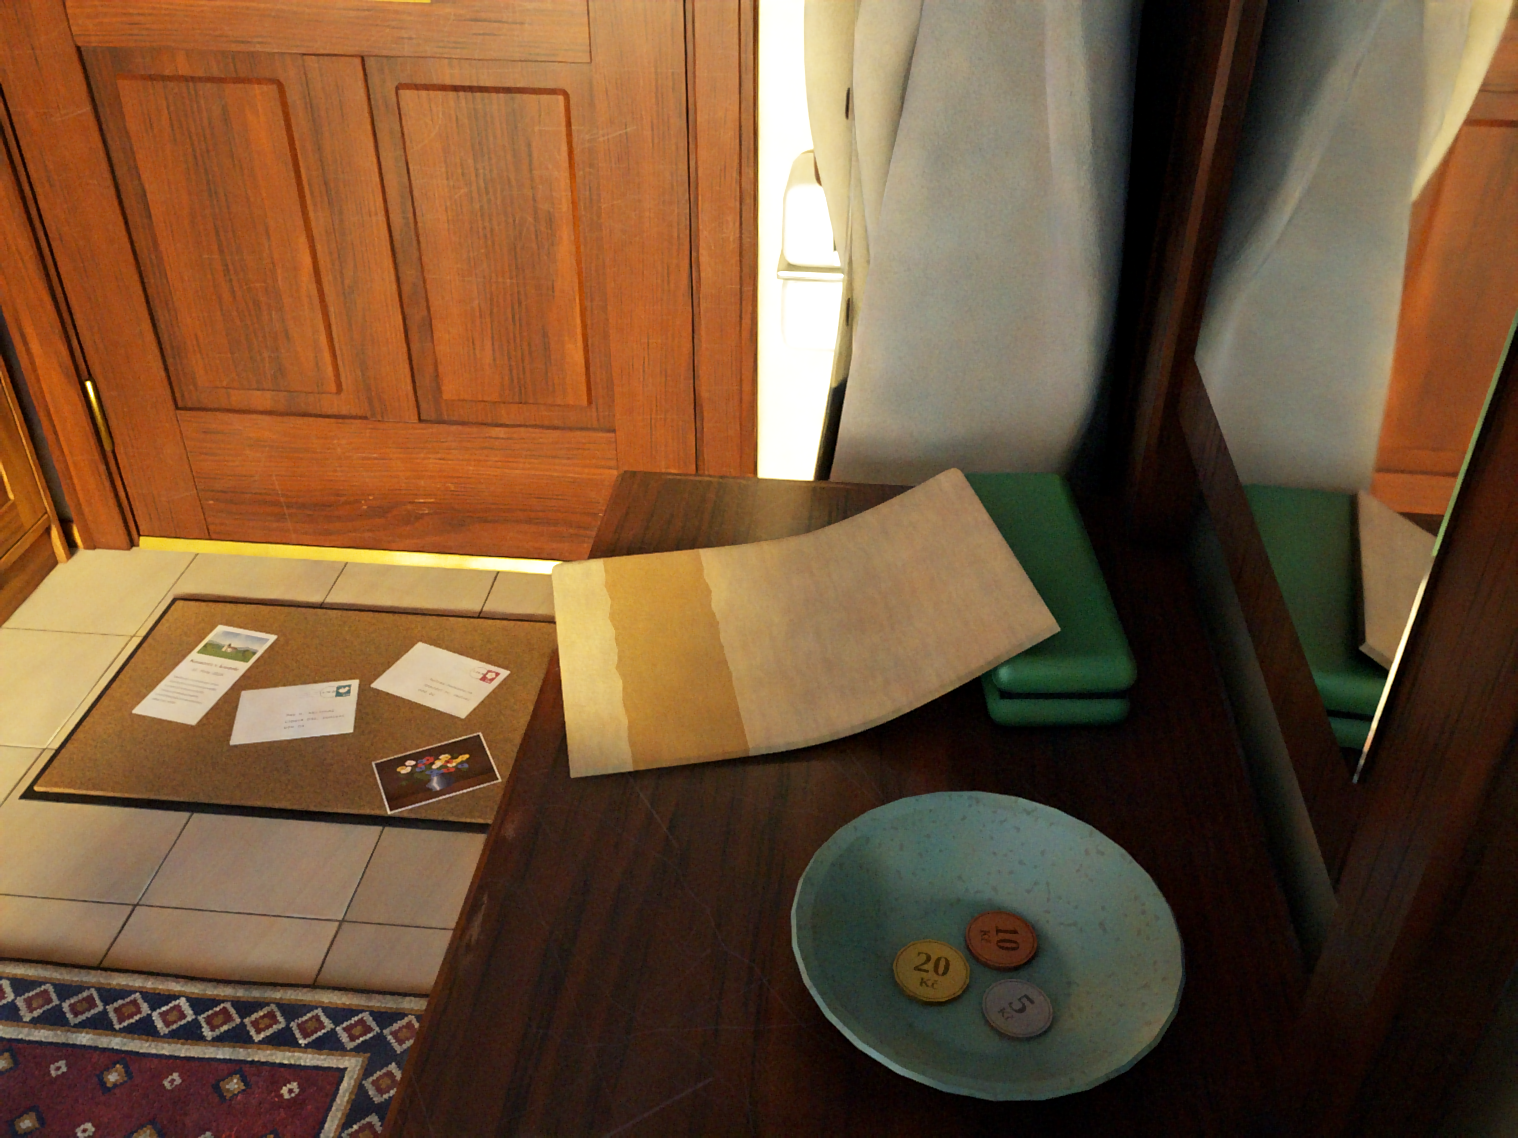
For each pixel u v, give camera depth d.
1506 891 0.306
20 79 1.824
